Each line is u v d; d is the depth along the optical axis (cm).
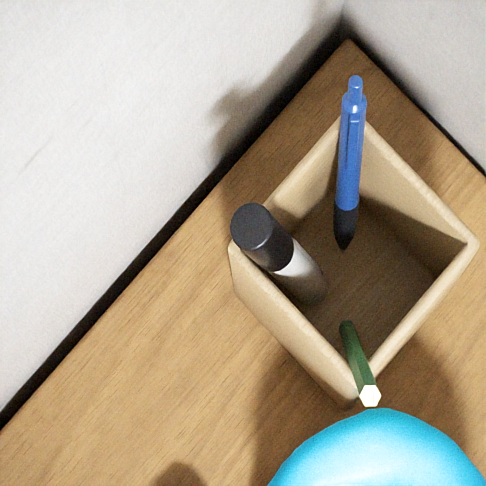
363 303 68.1
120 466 67.7
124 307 68.9
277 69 67.8
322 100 70.4
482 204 69.4
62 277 61.7
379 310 68.0
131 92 51.6
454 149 69.9
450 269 58.8
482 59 60.0
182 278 69.1
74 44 43.6
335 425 61.7
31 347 65.8
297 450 61.9
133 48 48.4
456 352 68.2
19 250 53.7
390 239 68.6
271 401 68.0
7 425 68.2
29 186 49.4
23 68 41.5
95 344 68.6
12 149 45.5
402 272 68.3
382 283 68.2
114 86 49.5
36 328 64.1
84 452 67.8
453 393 67.9
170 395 68.2
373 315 68.0
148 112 55.1
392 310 68.0
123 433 67.9
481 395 67.9
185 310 68.8
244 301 67.5
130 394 68.2
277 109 74.0
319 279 65.5
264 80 67.2
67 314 67.2
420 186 59.4
